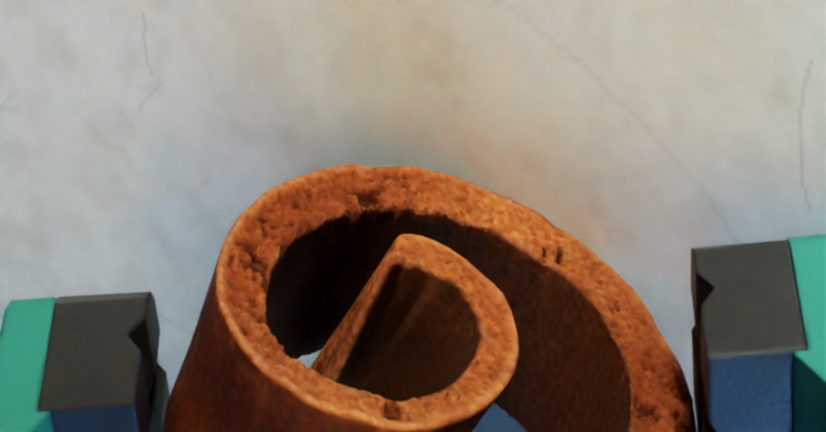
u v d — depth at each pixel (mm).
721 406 232
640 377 250
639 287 263
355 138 267
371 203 256
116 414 232
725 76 250
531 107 259
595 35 253
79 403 232
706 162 254
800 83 248
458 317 249
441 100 262
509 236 259
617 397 252
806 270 237
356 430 230
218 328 234
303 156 270
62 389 234
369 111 265
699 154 254
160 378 251
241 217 244
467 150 263
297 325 257
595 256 262
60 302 243
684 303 262
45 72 277
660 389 251
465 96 261
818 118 248
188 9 268
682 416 248
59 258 287
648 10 250
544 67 256
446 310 250
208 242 279
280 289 248
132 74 274
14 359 237
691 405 250
